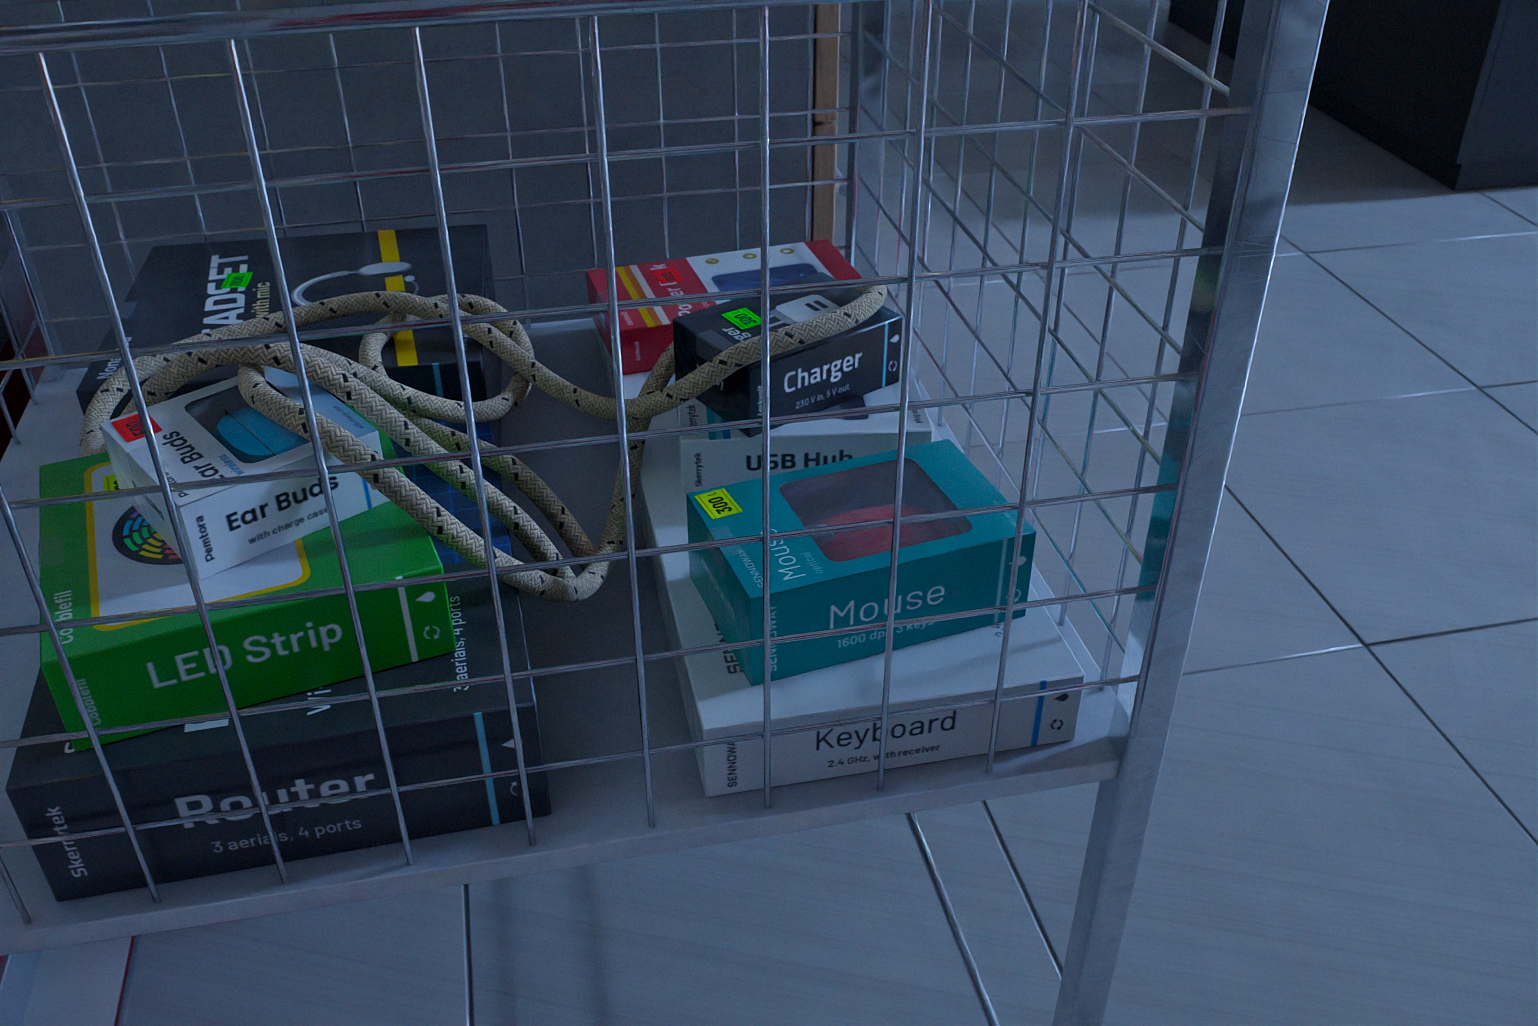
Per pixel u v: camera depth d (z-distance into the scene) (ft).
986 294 6.774
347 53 3.078
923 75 1.372
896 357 2.393
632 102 3.277
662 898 3.689
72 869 1.757
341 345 2.447
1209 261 1.573
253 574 1.776
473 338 2.443
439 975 3.482
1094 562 4.938
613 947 3.557
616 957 3.531
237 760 1.724
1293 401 5.902
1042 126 1.440
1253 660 4.490
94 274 3.234
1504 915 3.622
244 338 1.390
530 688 1.814
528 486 2.233
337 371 1.936
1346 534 5.076
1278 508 5.219
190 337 2.396
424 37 3.094
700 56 3.249
